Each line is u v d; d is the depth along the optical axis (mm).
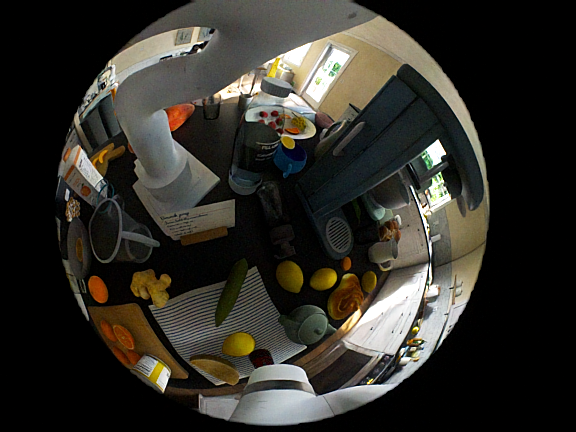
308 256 347
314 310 237
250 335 197
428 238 1067
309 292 307
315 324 208
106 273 122
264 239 328
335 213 404
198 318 201
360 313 1235
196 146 362
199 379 93
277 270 276
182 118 340
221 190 338
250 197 358
